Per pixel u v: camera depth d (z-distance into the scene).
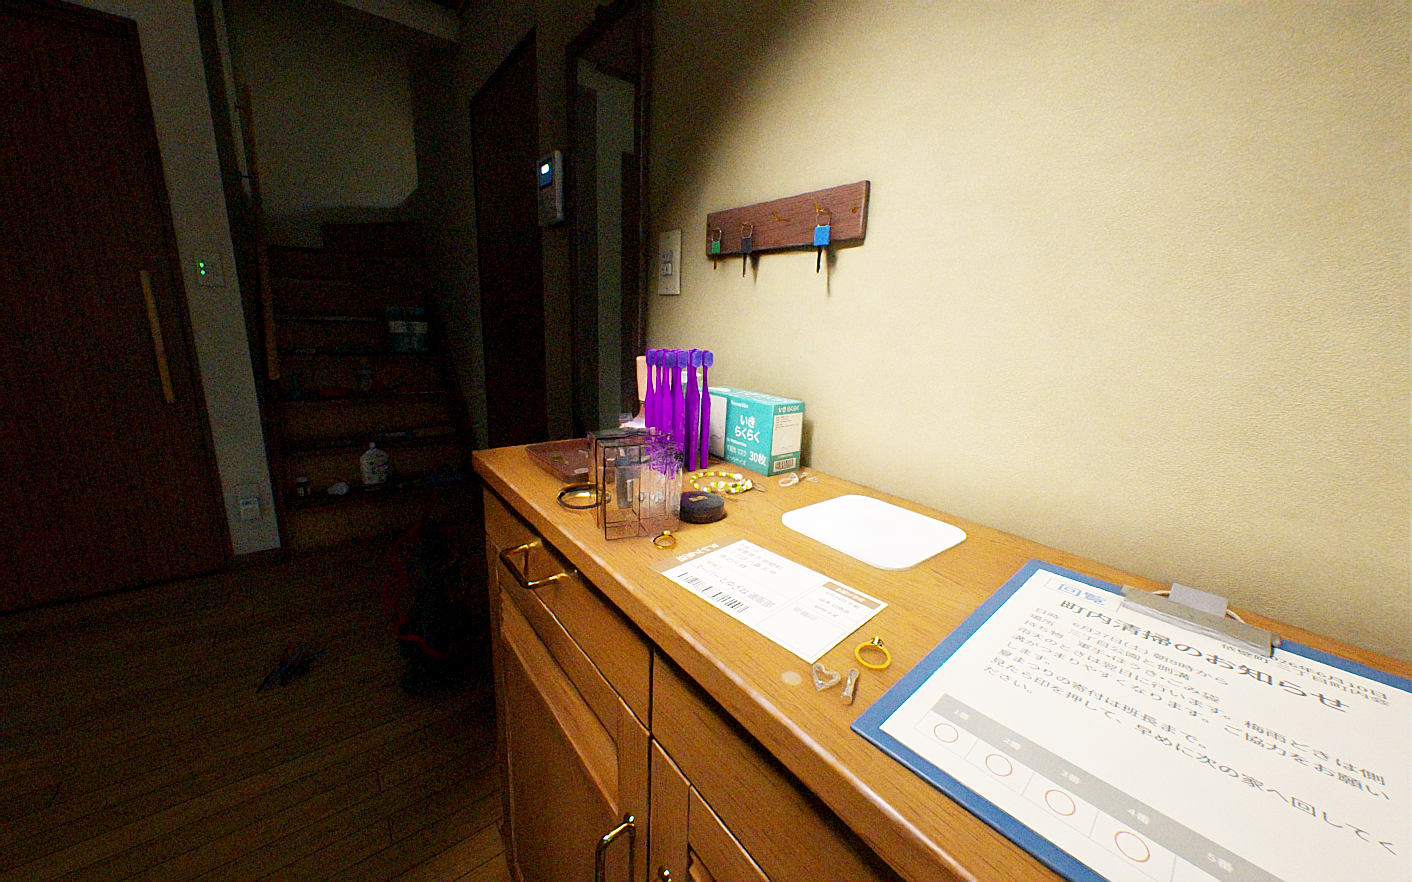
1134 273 0.447
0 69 1.516
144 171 1.729
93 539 1.827
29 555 1.741
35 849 1.007
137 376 1.814
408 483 2.534
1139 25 0.427
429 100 2.738
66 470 1.755
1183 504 0.438
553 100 1.330
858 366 0.681
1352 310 0.357
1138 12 0.427
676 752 0.394
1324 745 0.269
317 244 3.607
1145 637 0.360
